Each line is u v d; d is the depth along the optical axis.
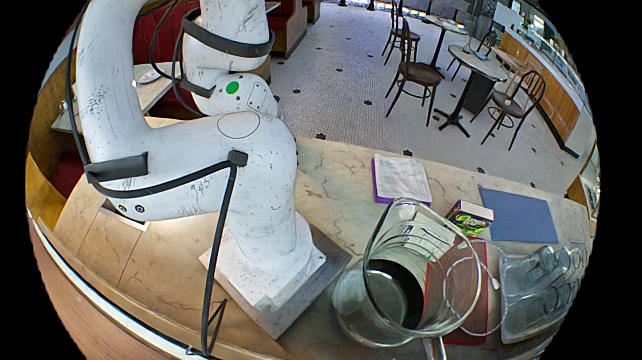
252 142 0.165
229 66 0.271
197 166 0.157
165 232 0.427
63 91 0.962
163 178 0.152
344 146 0.591
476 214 0.396
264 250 0.260
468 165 1.834
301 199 0.492
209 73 0.312
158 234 0.422
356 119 2.104
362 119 2.109
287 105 2.192
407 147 1.917
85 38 0.094
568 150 2.155
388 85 2.538
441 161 1.841
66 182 0.987
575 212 0.481
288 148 0.183
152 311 0.282
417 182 0.520
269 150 0.170
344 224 0.460
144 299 0.339
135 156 0.140
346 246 0.432
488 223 0.398
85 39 0.095
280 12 2.702
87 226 0.409
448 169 0.562
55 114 0.942
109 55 0.121
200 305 0.350
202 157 0.157
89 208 0.439
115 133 0.139
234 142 0.162
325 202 0.489
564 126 2.076
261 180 0.174
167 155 0.153
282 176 0.184
